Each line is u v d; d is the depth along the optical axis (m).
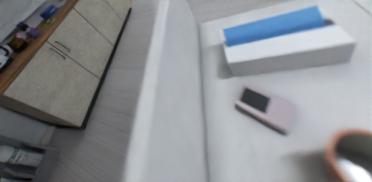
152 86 0.228
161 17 0.338
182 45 0.379
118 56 2.113
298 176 0.256
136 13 2.694
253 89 0.351
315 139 0.273
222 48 0.488
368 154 0.227
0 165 1.337
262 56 0.345
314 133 0.278
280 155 0.281
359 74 0.298
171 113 0.245
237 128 0.338
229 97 0.386
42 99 1.263
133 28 2.406
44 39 1.384
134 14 2.708
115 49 2.253
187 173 0.240
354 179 0.226
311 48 0.308
